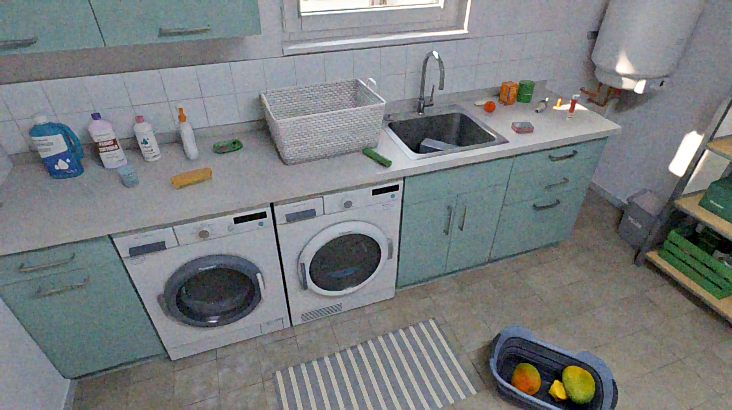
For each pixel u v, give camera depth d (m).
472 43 2.243
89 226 1.451
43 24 1.306
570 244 2.749
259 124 2.071
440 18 2.189
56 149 1.625
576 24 2.421
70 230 1.433
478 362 2.031
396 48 2.106
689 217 2.609
